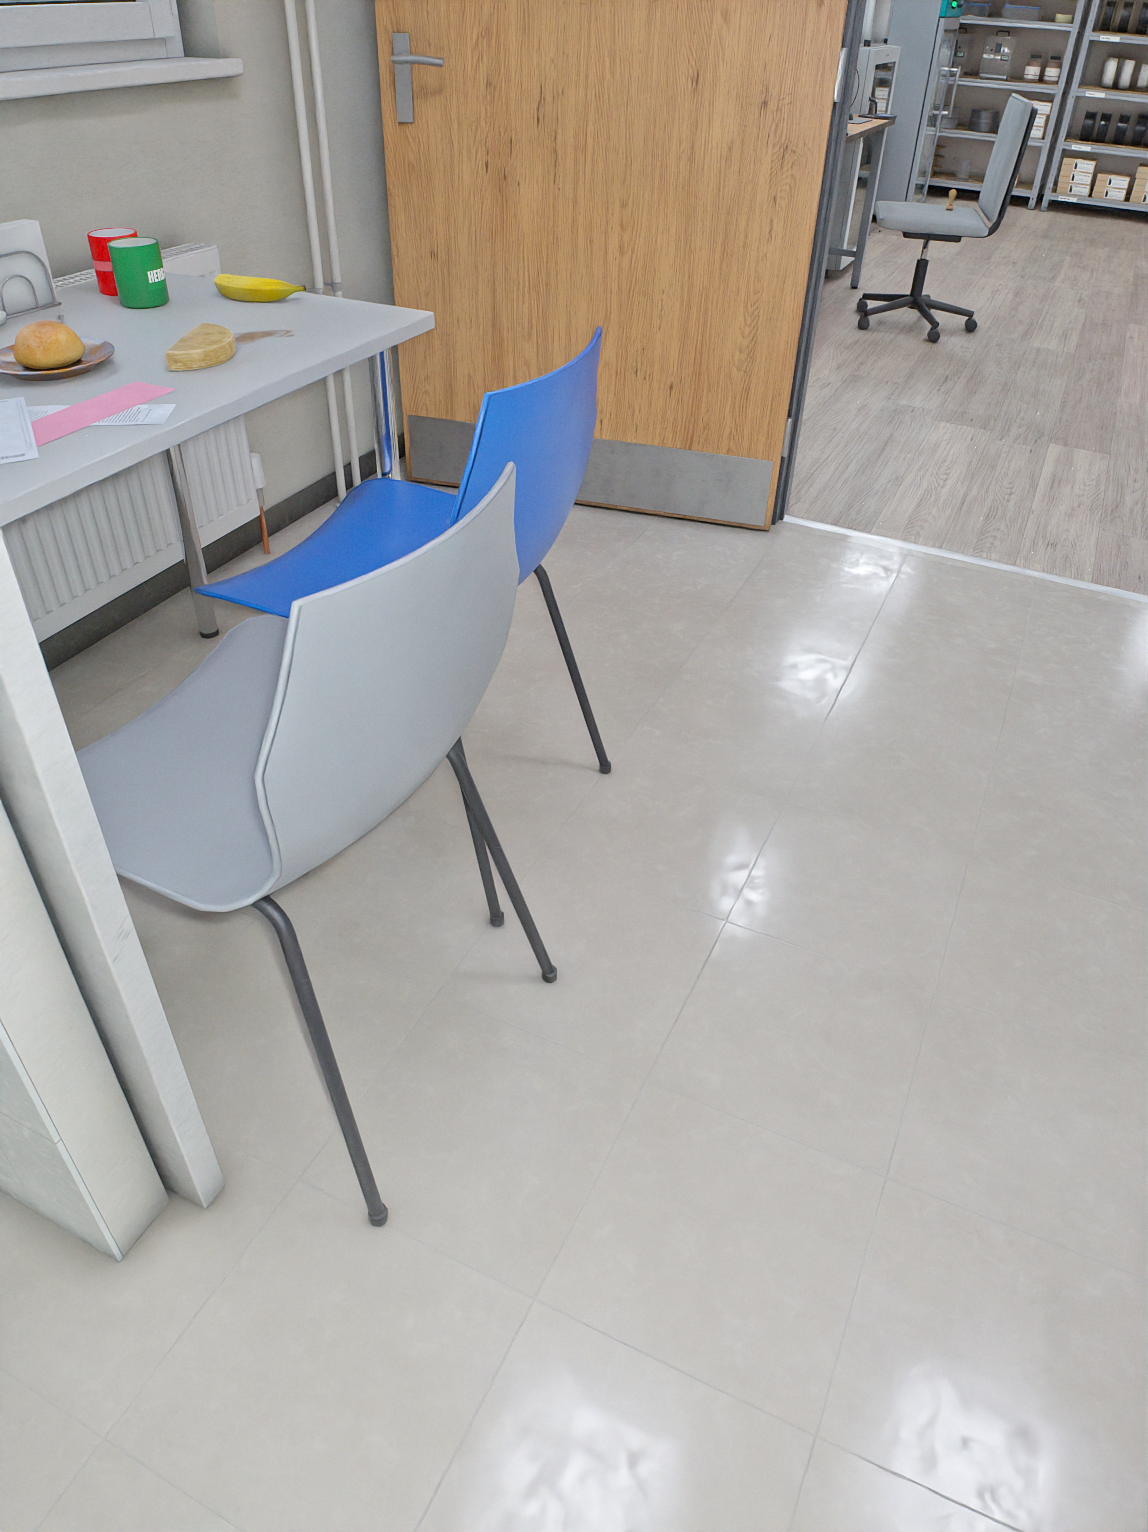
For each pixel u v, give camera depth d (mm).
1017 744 2031
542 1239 1214
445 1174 1276
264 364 1437
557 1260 1194
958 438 3387
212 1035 1430
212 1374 1081
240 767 1188
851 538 2750
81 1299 1137
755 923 1630
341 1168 1278
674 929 1615
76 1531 961
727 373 2536
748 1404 1075
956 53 7020
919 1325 1144
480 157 2388
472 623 1022
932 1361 1113
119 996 977
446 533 887
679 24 2127
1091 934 1629
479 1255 1196
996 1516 994
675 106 2221
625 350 2569
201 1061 1395
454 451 2858
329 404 2632
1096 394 3825
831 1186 1277
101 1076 1054
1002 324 4579
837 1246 1216
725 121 2213
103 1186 1107
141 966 987
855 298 4849
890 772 1948
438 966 1542
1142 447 3392
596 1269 1187
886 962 1572
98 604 2087
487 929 1604
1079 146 6803
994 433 3439
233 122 2152
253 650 1353
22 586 1914
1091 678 2234
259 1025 1446
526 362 2655
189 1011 1461
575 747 1981
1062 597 2526
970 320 4430
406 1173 1276
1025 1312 1156
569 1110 1354
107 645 2225
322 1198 1246
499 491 966
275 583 1505
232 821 1108
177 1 2040
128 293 1639
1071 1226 1240
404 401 2810
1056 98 6711
